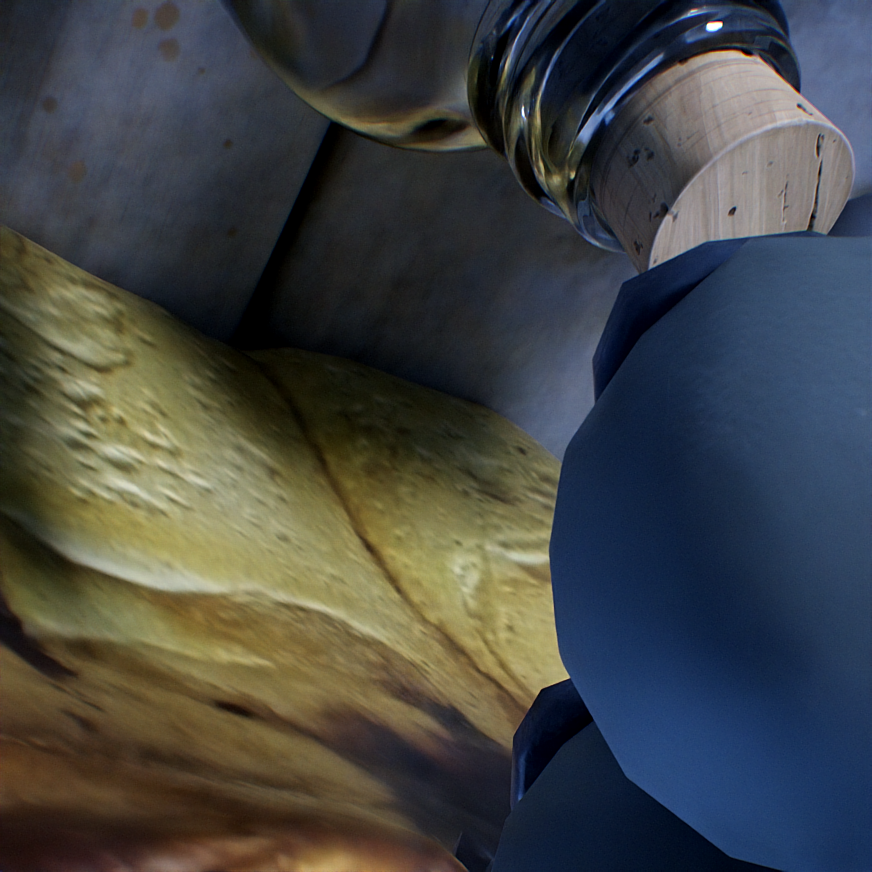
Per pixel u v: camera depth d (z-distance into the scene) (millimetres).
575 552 66
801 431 60
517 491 268
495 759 195
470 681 219
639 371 65
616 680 64
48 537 171
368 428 253
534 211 265
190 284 243
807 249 65
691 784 65
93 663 157
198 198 233
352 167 242
